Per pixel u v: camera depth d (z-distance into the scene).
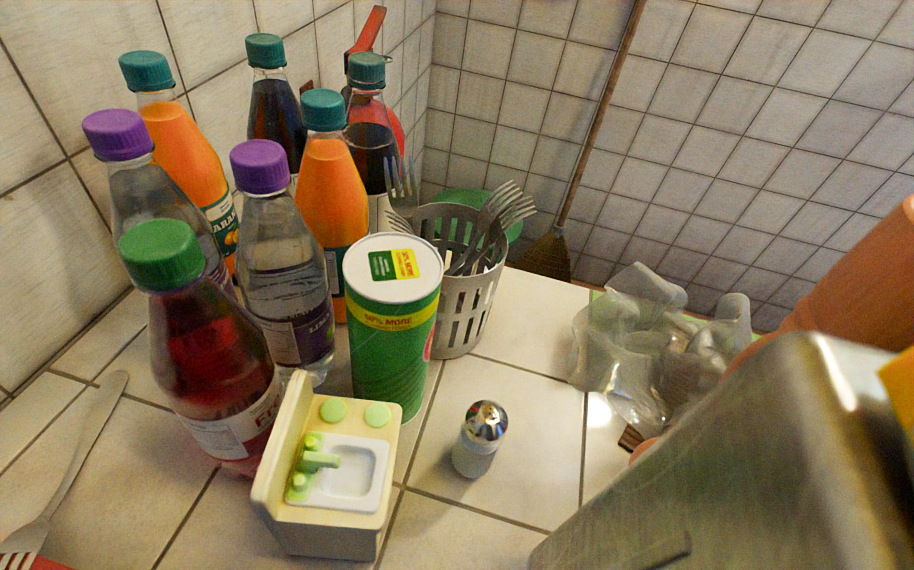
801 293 1.635
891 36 1.067
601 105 1.279
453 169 1.658
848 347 0.114
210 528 0.323
